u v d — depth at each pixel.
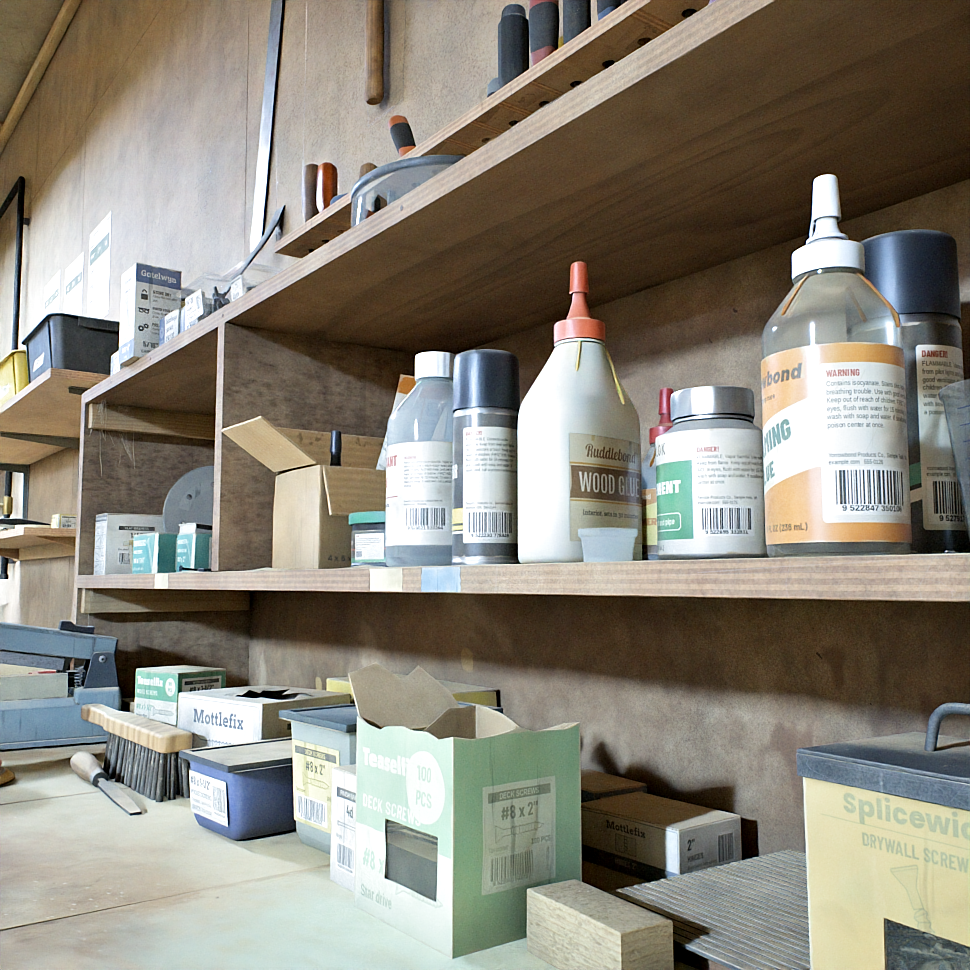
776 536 0.455
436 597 1.177
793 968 0.520
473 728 0.755
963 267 0.669
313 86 1.574
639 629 0.897
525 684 1.028
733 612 0.810
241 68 1.840
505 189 0.683
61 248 3.006
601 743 0.930
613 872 0.761
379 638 1.282
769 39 0.497
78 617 1.473
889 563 0.400
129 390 1.397
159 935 0.629
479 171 0.658
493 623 1.080
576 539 0.609
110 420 1.505
